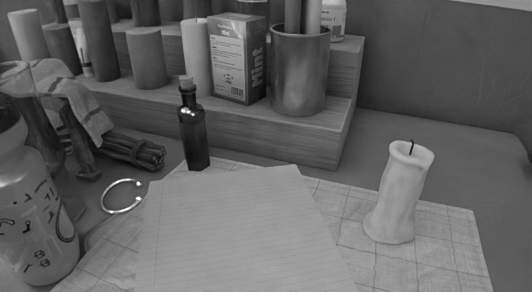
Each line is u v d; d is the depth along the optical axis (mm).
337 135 438
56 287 289
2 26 906
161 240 348
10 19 575
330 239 357
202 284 303
